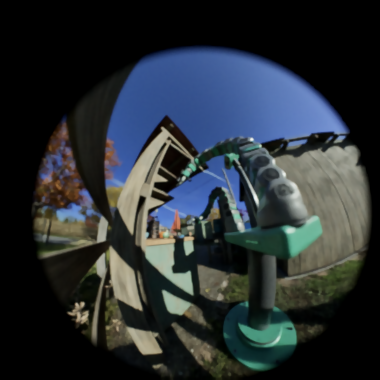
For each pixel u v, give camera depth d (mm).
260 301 177
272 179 152
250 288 255
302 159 474
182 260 589
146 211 308
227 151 396
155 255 399
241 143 250
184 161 1279
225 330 169
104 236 476
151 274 325
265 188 167
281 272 583
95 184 129
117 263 144
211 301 512
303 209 89
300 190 536
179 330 189
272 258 232
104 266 367
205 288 755
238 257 1722
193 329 207
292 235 87
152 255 381
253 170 203
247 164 237
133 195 261
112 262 131
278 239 109
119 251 166
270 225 150
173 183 1949
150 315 150
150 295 183
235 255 1940
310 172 412
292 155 580
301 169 508
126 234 207
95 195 152
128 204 236
